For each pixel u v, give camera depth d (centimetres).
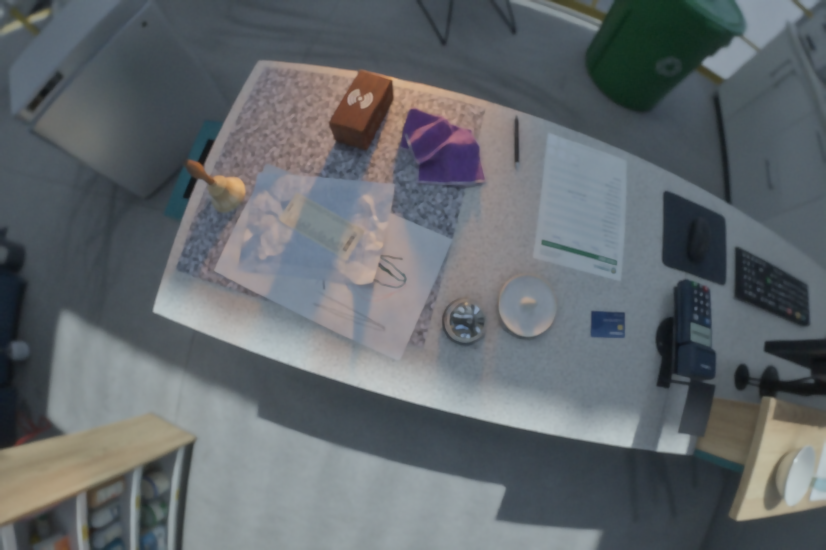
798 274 66.9
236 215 64.5
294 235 64.0
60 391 141.9
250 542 136.6
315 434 146.1
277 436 145.3
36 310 147.9
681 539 139.4
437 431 147.8
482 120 68.6
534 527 141.6
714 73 174.3
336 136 64.3
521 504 143.4
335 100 68.5
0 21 200.9
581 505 143.4
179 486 132.7
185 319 61.5
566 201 66.5
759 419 43.6
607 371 62.1
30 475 55.7
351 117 60.2
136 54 91.3
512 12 182.4
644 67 138.9
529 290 63.3
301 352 61.3
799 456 38.7
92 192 159.5
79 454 81.9
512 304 62.8
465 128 67.9
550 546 140.1
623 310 63.9
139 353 148.0
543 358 62.2
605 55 154.7
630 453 147.3
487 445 147.3
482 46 176.8
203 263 63.0
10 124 168.5
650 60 132.6
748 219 68.2
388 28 177.3
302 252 63.6
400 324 62.3
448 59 174.5
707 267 65.4
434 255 64.2
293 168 66.1
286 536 138.1
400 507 142.3
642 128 172.8
